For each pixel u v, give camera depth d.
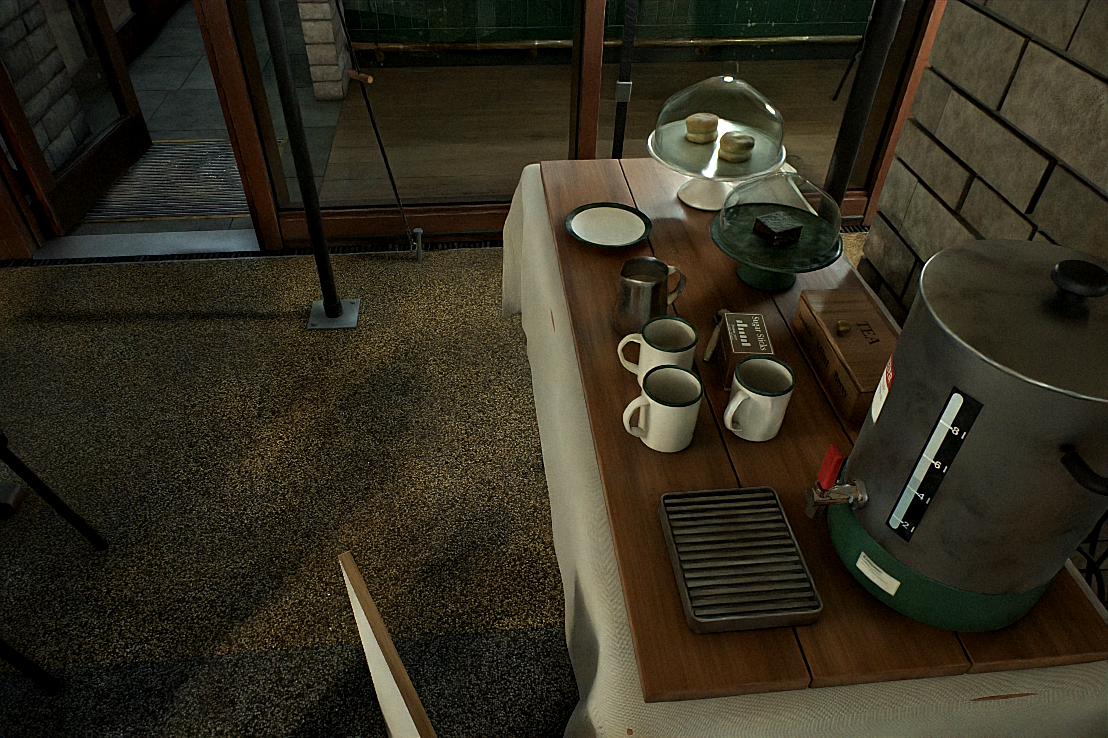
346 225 3.018
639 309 1.192
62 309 2.727
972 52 1.185
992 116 1.151
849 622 0.857
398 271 2.950
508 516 2.066
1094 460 0.652
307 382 2.459
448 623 1.822
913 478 0.757
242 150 2.765
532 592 1.890
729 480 1.012
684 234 1.486
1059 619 0.865
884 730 0.825
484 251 3.070
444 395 2.424
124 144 3.469
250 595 1.869
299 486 2.132
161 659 1.740
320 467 2.186
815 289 1.234
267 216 2.947
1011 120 1.110
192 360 2.530
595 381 1.156
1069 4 0.993
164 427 2.295
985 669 0.832
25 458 2.191
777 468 1.030
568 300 1.314
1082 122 0.983
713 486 1.003
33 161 2.886
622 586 0.904
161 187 3.425
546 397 1.436
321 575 1.916
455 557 1.964
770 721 0.798
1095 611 0.873
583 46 2.658
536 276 1.497
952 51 1.233
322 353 2.570
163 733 1.616
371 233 3.053
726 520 0.927
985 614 0.810
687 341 1.130
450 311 2.761
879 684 0.825
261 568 1.928
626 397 1.130
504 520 2.056
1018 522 0.713
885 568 0.834
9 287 2.823
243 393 2.414
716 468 1.027
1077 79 0.987
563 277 1.367
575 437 1.103
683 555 0.916
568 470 1.088
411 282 2.896
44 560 1.934
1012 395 0.641
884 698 0.816
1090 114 0.969
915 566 0.804
